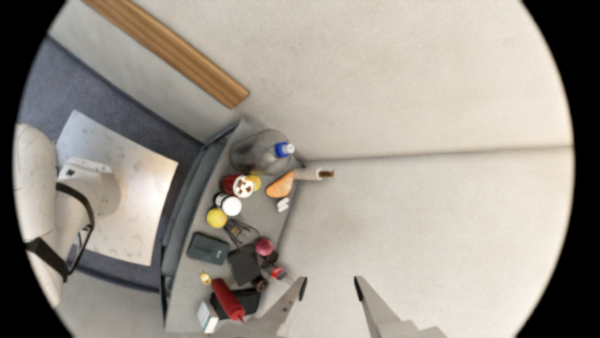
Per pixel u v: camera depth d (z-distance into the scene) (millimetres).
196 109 617
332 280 415
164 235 792
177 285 304
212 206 435
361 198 508
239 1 176
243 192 380
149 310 458
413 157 435
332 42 227
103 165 227
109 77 460
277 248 639
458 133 267
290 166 702
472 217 226
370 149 509
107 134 239
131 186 297
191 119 739
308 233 580
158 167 365
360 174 557
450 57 143
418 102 264
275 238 615
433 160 378
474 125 217
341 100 359
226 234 459
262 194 582
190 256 339
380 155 519
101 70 392
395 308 248
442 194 318
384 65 229
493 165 217
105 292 311
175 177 972
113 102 581
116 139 262
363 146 509
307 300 420
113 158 256
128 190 288
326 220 558
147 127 806
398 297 263
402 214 383
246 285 485
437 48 145
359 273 376
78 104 360
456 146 306
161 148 895
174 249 586
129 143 294
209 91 442
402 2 113
